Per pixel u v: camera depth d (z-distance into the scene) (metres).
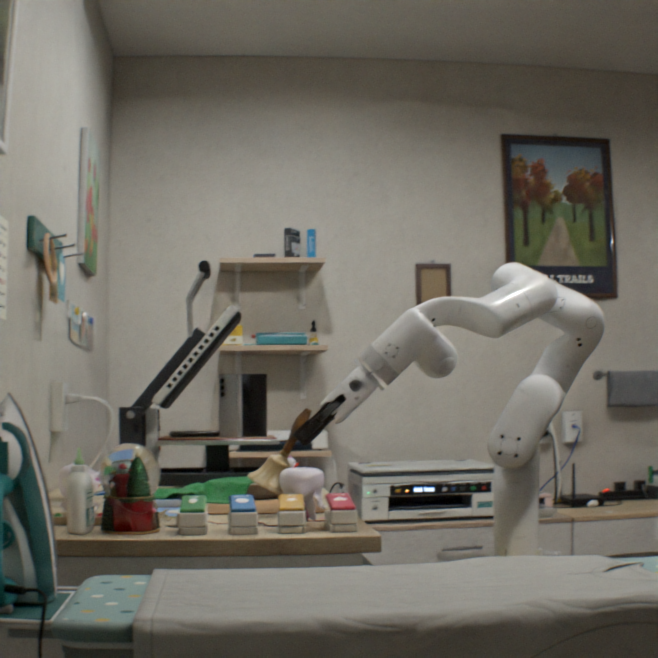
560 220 3.706
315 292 3.597
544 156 3.718
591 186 3.730
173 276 3.549
